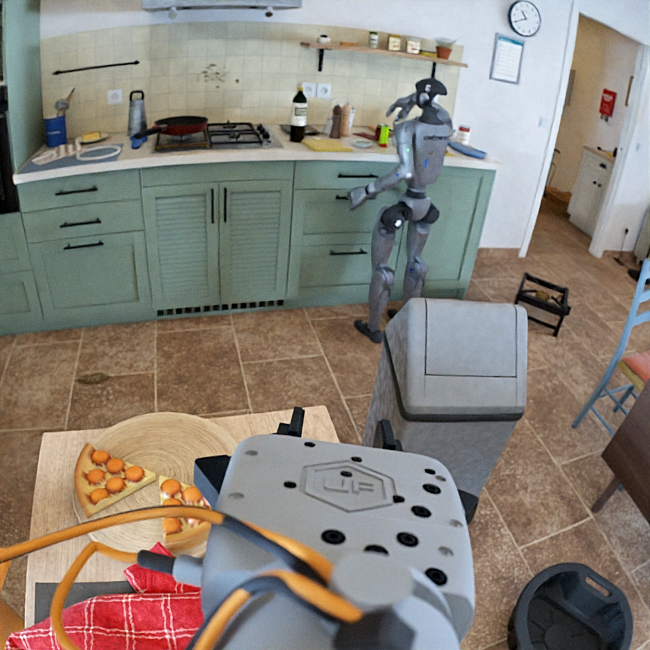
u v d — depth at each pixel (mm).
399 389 1269
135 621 462
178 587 518
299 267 2461
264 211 2229
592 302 3096
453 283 2787
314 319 2614
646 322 2963
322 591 91
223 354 2311
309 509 163
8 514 1438
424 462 213
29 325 2278
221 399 2066
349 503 172
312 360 2331
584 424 2084
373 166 2222
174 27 2034
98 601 474
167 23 2010
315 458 203
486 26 2389
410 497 180
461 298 2890
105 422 1881
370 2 2191
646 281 3518
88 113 2178
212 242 2251
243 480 179
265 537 127
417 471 203
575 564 1308
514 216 3318
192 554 570
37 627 427
